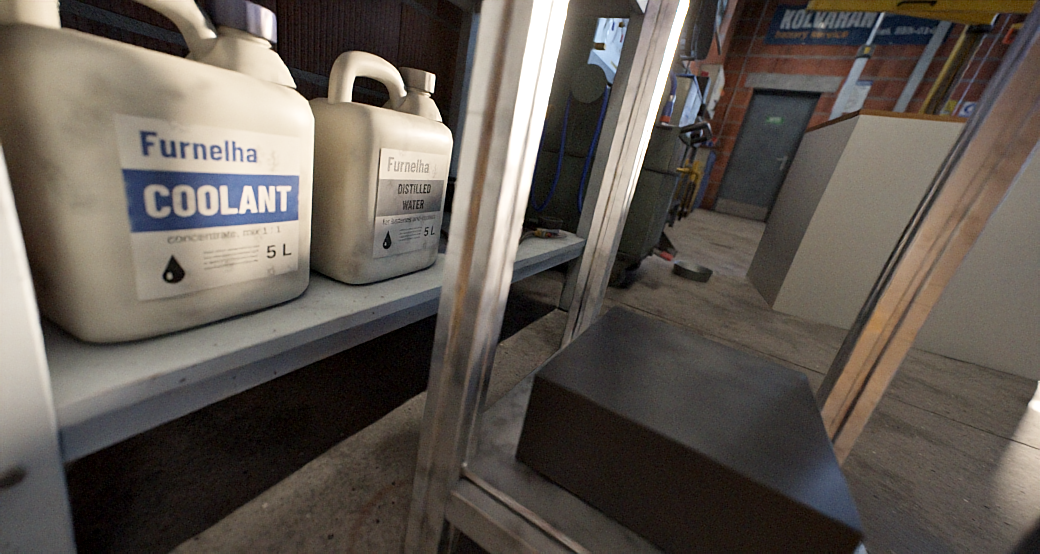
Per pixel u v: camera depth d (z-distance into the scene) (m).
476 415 0.353
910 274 0.423
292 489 0.476
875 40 5.623
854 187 1.443
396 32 1.049
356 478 0.506
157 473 0.469
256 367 0.367
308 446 0.539
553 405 0.352
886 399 1.027
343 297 0.475
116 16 0.632
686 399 0.359
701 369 0.423
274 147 0.365
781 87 6.200
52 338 0.316
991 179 0.385
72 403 0.263
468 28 1.178
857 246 1.478
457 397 0.325
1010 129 0.380
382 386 0.690
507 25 0.253
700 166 4.465
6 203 0.212
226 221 0.348
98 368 0.293
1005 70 0.387
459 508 0.351
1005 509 0.710
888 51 5.594
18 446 0.246
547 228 1.022
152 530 0.412
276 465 0.503
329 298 0.466
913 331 0.430
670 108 1.222
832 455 0.322
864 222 1.455
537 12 0.239
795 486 0.279
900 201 1.407
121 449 0.491
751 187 6.748
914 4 2.619
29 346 0.235
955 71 2.985
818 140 1.723
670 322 1.264
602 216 0.578
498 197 0.271
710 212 6.741
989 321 1.398
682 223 4.193
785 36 6.069
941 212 0.404
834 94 5.923
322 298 0.462
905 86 5.571
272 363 0.380
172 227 0.315
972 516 0.675
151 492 0.448
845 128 1.479
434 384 0.336
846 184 1.449
